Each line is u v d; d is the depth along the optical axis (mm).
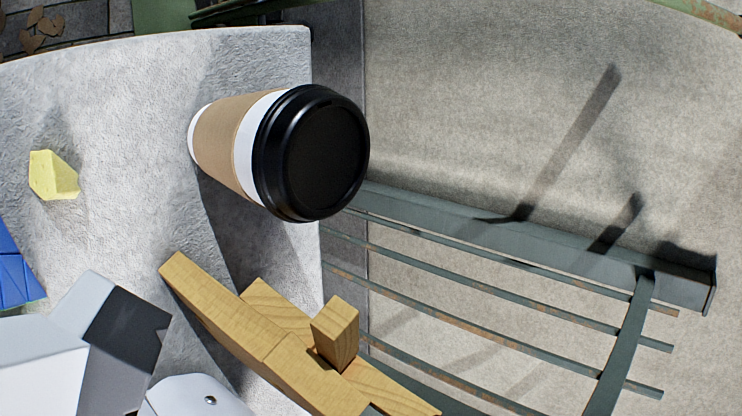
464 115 912
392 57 997
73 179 189
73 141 193
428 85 953
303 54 301
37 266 187
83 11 761
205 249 277
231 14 844
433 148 994
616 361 456
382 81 1039
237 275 301
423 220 982
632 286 669
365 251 1231
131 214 231
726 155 533
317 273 364
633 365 753
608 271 700
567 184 789
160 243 250
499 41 802
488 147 894
